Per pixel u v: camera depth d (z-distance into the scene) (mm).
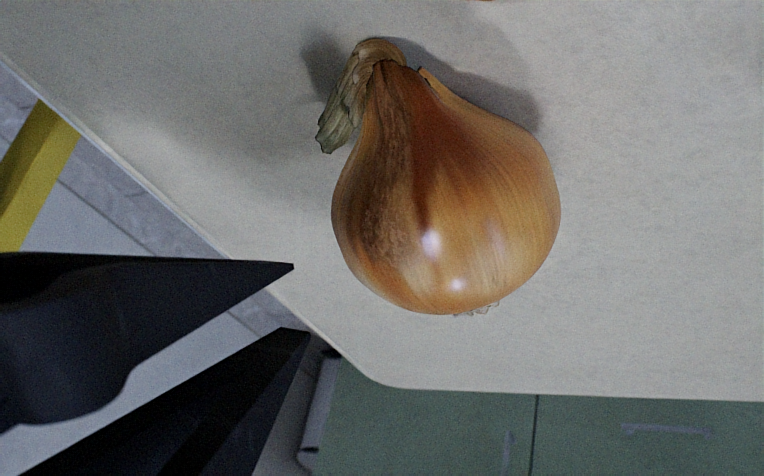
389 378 485
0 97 1536
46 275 142
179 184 323
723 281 294
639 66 208
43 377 106
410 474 1789
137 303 127
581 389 427
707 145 229
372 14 213
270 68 243
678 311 323
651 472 1539
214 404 168
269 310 2246
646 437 1583
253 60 242
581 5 195
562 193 267
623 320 341
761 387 372
